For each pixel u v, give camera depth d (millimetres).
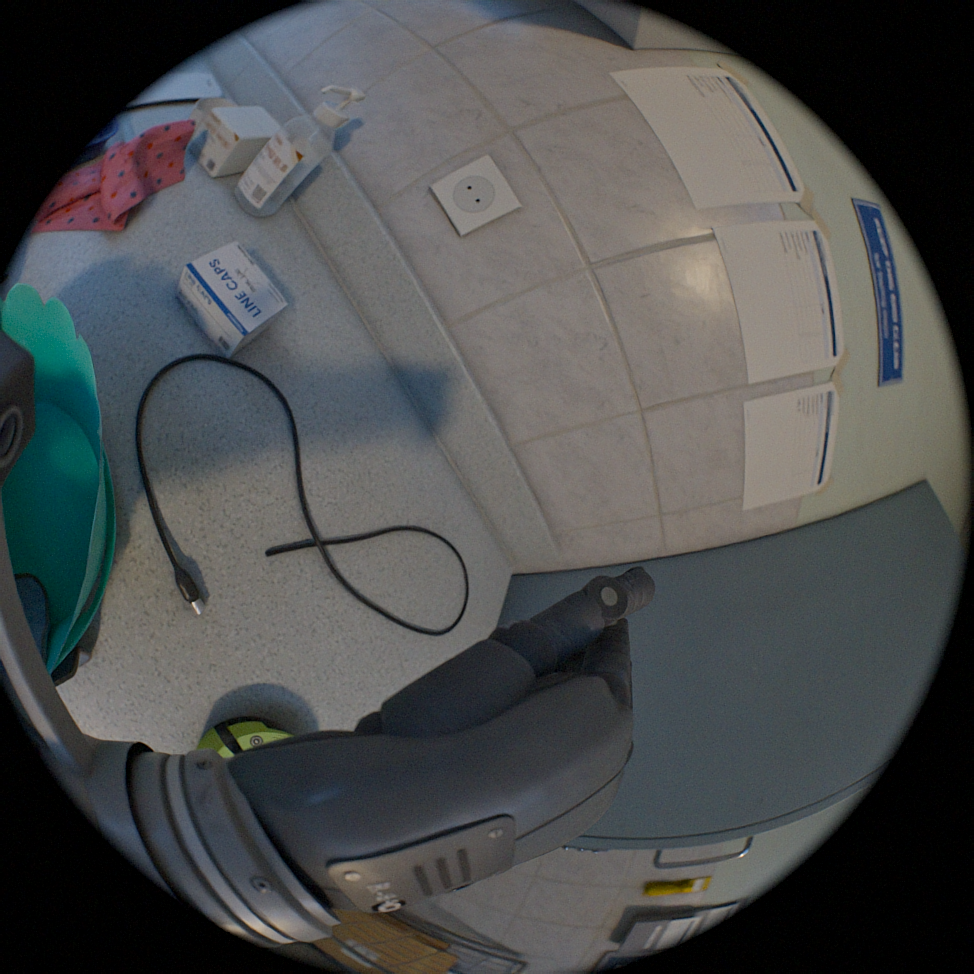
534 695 66
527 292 348
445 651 419
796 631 267
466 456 511
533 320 368
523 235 300
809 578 303
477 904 366
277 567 254
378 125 220
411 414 464
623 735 57
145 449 163
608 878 335
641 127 153
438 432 498
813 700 170
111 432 135
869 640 141
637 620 472
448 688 64
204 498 206
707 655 349
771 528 410
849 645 171
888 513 209
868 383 180
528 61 119
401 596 377
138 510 153
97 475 122
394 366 443
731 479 395
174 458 186
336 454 338
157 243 145
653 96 110
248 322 215
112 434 136
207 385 216
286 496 277
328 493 320
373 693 301
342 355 366
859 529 261
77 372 71
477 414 456
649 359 346
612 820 223
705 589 435
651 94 108
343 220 312
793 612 291
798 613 283
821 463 298
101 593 94
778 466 343
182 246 173
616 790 56
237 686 185
